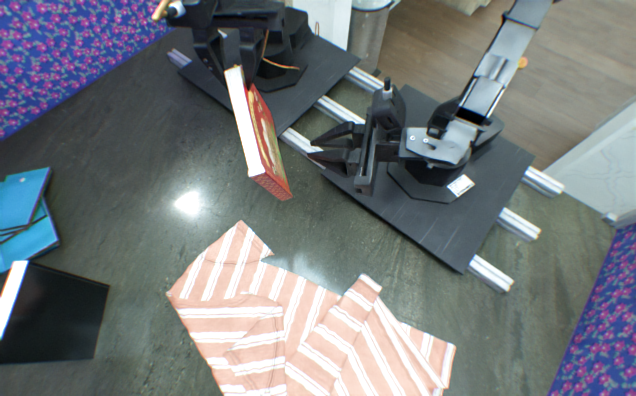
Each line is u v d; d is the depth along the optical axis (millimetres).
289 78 858
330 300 644
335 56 910
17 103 801
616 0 2518
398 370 587
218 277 664
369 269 675
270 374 571
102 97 886
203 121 850
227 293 650
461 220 686
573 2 2505
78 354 559
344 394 563
